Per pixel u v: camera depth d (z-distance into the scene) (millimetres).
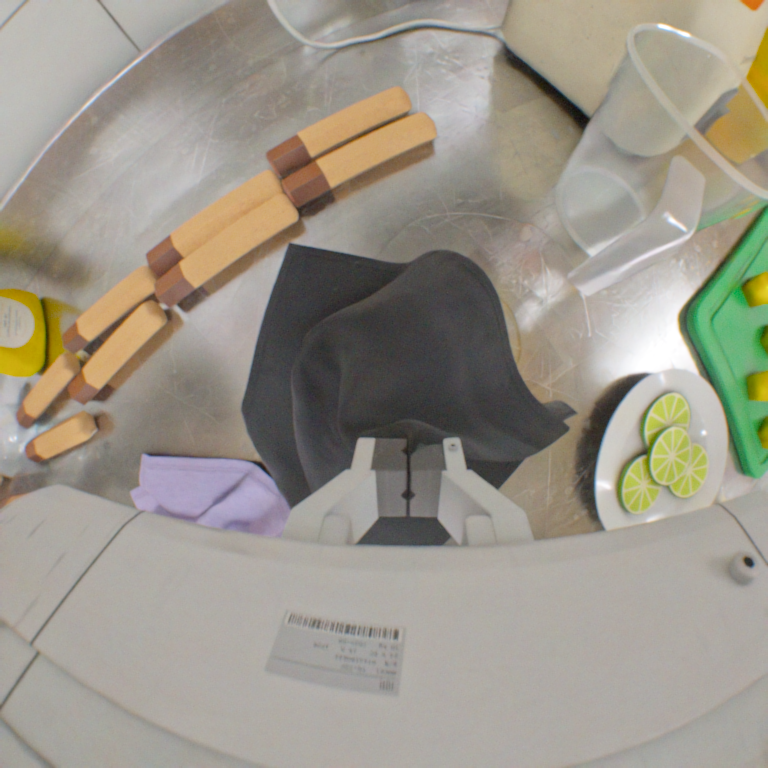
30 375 242
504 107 227
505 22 200
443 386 127
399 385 124
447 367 125
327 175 213
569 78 193
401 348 123
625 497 186
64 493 57
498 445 120
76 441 225
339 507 73
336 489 77
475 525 63
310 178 211
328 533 63
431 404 129
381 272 224
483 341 141
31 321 234
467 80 232
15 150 159
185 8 162
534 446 123
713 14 64
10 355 205
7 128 136
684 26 84
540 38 182
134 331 217
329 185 220
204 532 54
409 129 208
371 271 225
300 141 215
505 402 146
